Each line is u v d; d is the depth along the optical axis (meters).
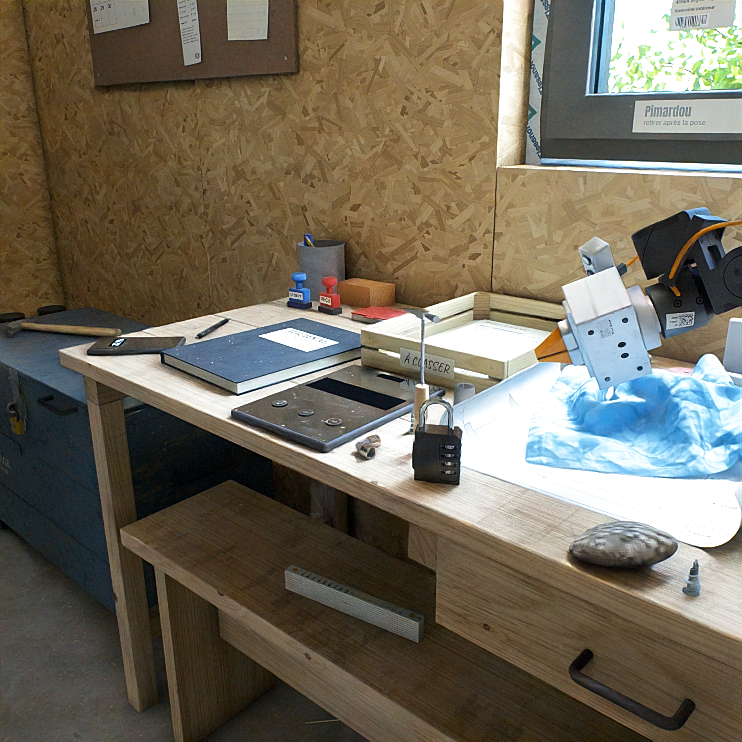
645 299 0.761
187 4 1.795
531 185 1.303
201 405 1.019
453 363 1.060
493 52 1.291
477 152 1.362
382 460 0.851
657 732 0.636
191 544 1.254
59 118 2.396
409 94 1.434
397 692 0.927
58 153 2.458
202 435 1.644
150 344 1.256
